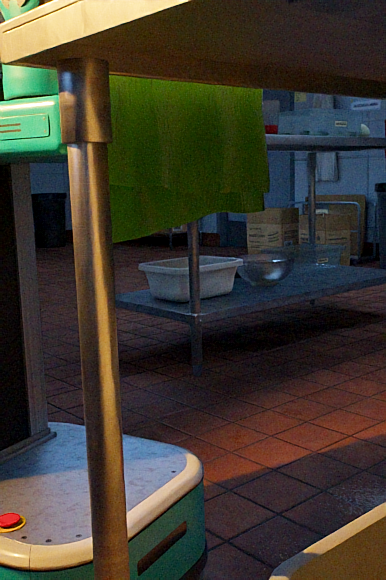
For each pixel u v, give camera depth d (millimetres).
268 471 1682
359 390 2288
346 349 2827
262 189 990
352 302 3853
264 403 2186
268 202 6659
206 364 2664
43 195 7476
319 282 3113
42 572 892
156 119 845
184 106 890
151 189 900
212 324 3389
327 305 3788
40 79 946
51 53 698
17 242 1204
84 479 1115
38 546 916
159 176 846
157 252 6821
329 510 1478
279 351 2828
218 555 1315
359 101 5575
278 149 3049
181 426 2005
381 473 1652
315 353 2778
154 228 904
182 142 897
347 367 2564
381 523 837
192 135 905
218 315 2524
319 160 5955
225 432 1948
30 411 1257
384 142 3051
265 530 1403
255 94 961
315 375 2474
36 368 1264
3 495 1067
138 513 1001
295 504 1509
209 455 1790
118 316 3662
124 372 2589
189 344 2994
